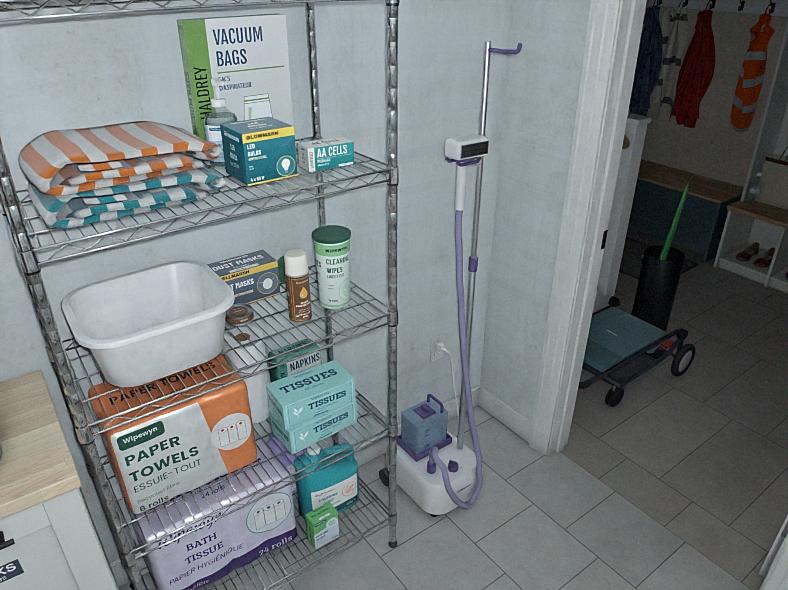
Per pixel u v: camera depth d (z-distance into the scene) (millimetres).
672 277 3074
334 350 2124
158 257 1605
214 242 1686
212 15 1440
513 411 2579
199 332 1368
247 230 1733
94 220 1140
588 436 2594
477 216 1833
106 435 1393
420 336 2368
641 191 4361
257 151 1302
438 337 2428
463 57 1947
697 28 3926
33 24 1230
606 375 2739
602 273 3144
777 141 3845
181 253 1640
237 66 1444
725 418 2684
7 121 1273
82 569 1304
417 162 2009
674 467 2423
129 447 1417
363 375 2263
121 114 1408
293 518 1889
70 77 1312
